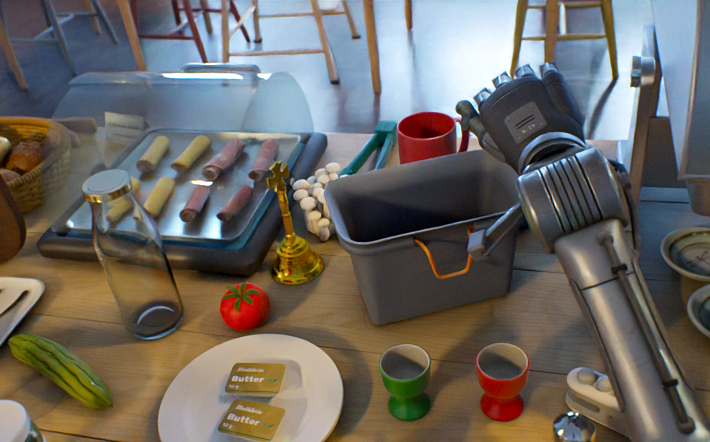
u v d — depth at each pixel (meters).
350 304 0.864
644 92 0.753
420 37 3.535
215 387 0.773
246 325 0.828
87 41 4.070
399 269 0.778
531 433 0.687
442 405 0.726
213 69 1.142
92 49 3.955
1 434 0.632
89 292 0.944
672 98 0.671
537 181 0.598
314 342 0.820
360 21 3.809
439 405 0.727
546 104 0.713
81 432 0.754
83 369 0.781
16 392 0.813
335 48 3.552
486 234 0.684
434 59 3.305
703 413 0.521
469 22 3.616
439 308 0.827
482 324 0.811
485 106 0.759
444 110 2.895
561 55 3.178
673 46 0.686
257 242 0.929
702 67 0.561
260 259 0.923
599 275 0.561
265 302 0.840
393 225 0.858
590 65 3.064
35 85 3.631
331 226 0.978
